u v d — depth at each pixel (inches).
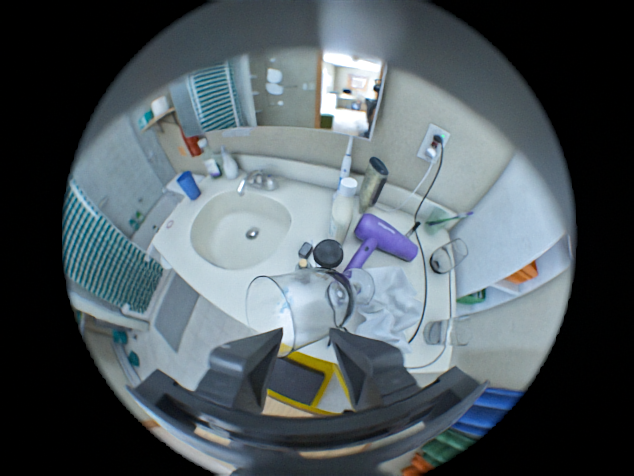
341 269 14.95
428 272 14.84
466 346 14.32
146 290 28.68
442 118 8.62
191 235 16.74
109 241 13.28
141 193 34.43
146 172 33.64
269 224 24.36
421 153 12.89
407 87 7.90
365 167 17.81
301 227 17.65
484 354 9.02
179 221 17.47
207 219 20.91
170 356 24.10
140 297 25.74
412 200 17.91
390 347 2.22
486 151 7.82
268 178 19.70
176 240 15.54
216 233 22.51
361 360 2.18
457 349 16.15
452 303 12.42
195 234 17.85
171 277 41.94
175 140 21.67
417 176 15.59
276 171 22.45
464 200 14.24
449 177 13.30
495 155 7.22
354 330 11.61
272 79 7.60
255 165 22.57
